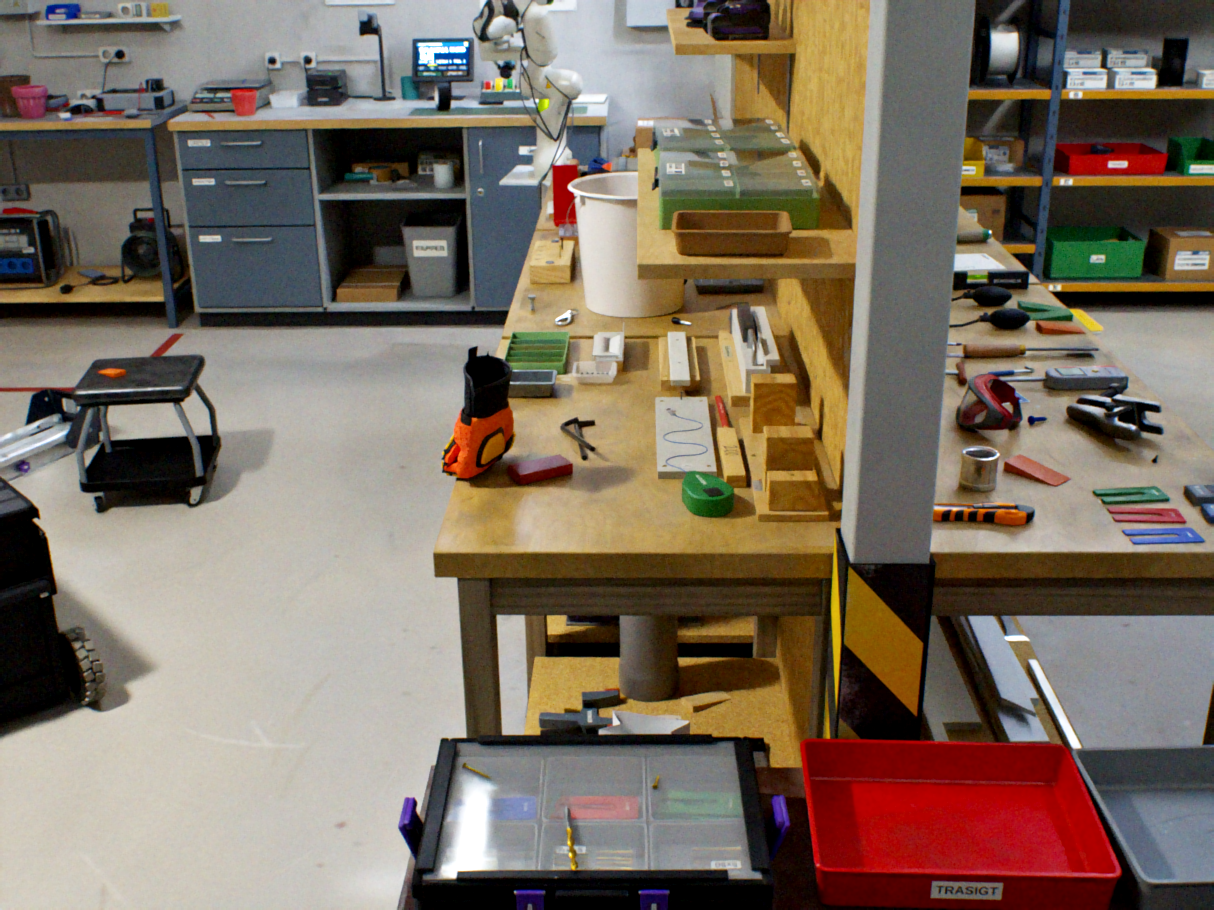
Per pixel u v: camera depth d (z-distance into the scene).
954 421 2.307
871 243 1.583
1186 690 3.141
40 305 6.362
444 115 5.570
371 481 4.357
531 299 2.953
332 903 2.514
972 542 1.874
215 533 4.012
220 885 2.564
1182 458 2.141
